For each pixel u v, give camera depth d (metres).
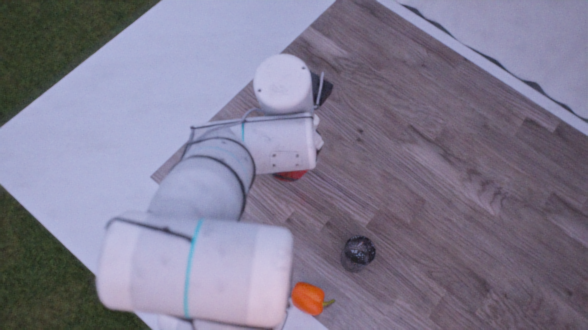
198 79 1.498
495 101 1.517
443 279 1.278
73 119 1.420
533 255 1.317
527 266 1.303
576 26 1.315
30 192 1.322
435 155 1.428
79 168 1.358
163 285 0.438
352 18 1.626
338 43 1.580
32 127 1.403
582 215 1.372
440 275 1.282
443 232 1.332
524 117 1.498
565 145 1.464
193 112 1.449
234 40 1.566
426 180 1.394
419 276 1.278
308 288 1.180
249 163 0.702
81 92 1.459
